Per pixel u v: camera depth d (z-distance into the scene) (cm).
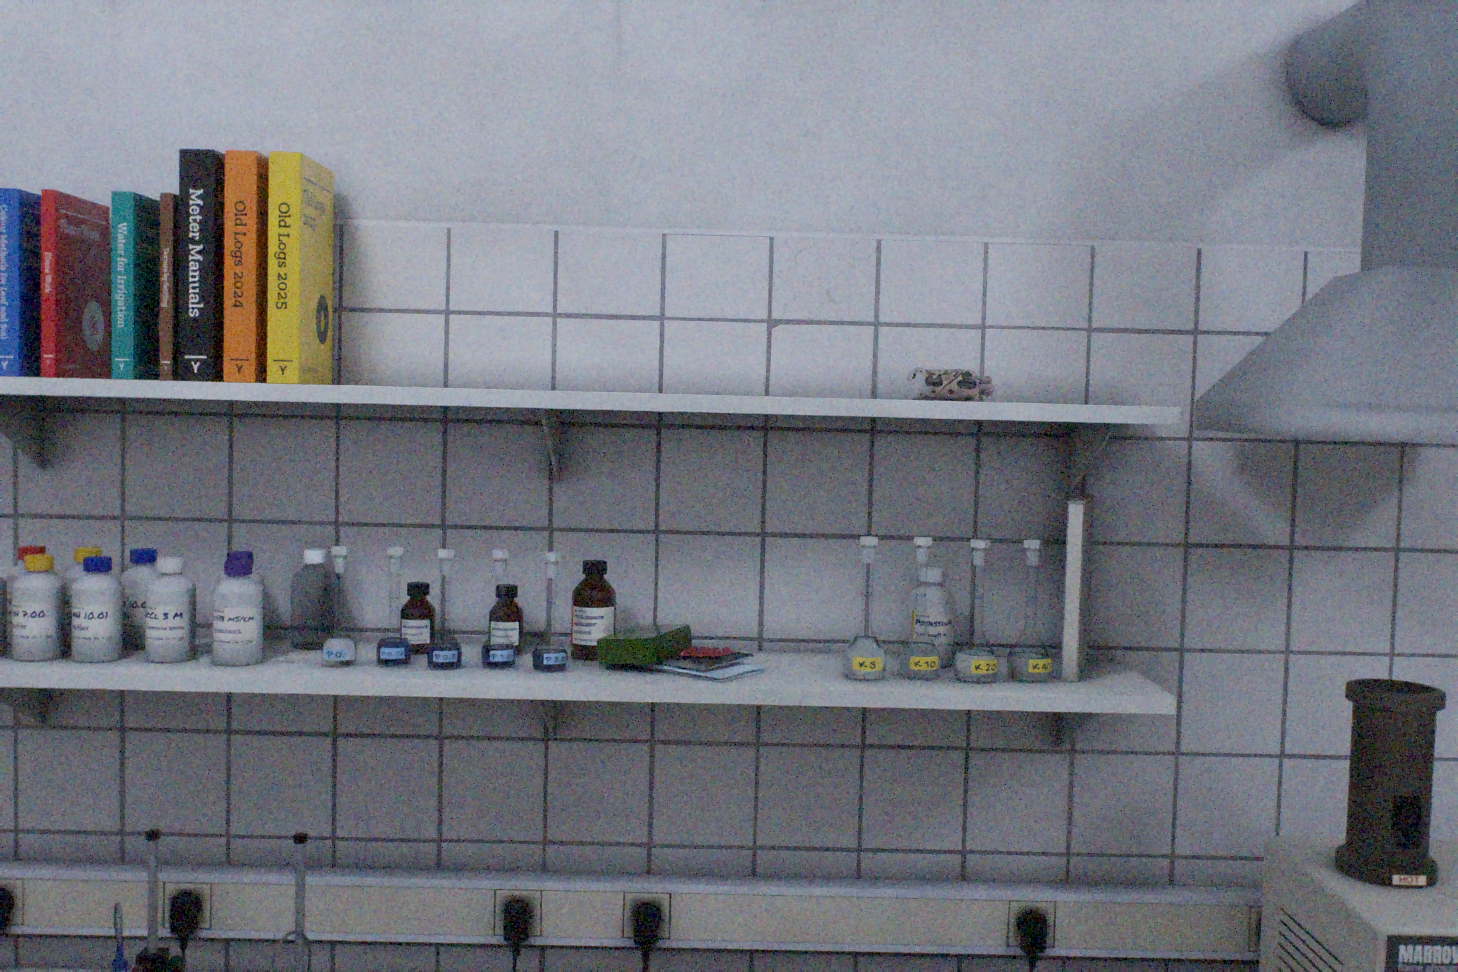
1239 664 198.4
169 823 198.0
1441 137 161.2
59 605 178.4
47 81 192.9
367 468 195.5
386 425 195.2
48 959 199.0
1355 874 170.3
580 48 193.4
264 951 199.2
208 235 174.4
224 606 176.4
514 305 194.5
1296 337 172.0
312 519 195.8
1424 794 168.5
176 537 195.8
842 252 194.5
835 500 196.4
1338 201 195.7
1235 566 197.6
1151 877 200.0
